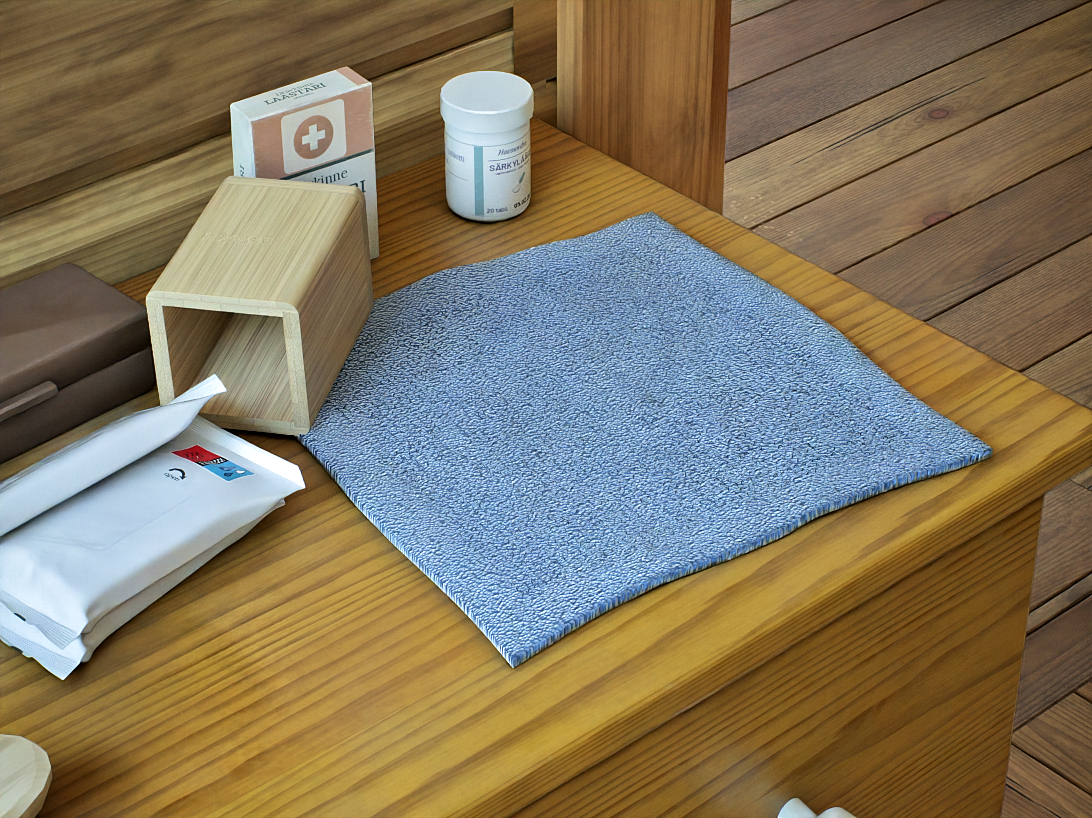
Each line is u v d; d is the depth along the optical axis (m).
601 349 1.219
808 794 1.163
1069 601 2.373
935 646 1.184
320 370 1.160
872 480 1.125
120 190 1.275
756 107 3.227
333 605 1.059
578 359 1.212
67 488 1.052
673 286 1.269
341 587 1.069
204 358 1.196
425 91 1.385
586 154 1.395
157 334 1.142
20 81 1.198
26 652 1.029
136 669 1.024
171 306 1.145
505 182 1.315
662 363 1.209
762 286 1.266
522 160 1.316
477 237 1.318
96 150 1.246
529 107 1.304
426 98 1.386
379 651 1.034
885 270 2.884
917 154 3.119
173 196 1.294
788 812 1.150
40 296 1.183
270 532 1.102
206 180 1.305
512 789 0.974
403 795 0.962
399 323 1.238
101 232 1.270
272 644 1.038
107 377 1.170
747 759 1.113
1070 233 2.955
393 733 0.991
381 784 0.967
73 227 1.260
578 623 1.044
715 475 1.131
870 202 3.018
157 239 1.296
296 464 1.146
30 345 1.147
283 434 1.166
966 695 1.226
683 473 1.132
